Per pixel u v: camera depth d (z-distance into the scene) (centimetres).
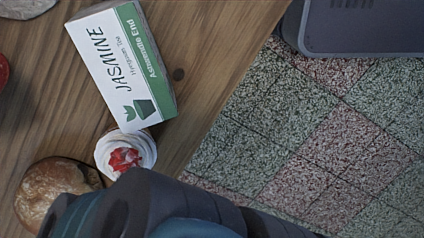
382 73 125.9
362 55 88.0
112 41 25.2
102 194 8.8
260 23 33.6
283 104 124.8
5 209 39.5
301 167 143.1
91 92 34.0
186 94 36.1
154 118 29.2
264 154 135.5
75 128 35.8
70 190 34.2
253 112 124.1
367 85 127.4
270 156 136.7
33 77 32.2
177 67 34.4
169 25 32.0
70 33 24.3
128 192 7.0
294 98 124.3
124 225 6.4
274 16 33.5
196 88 36.0
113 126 34.4
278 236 8.4
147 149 34.0
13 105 33.2
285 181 145.6
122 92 27.4
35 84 32.5
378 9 82.0
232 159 133.8
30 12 28.3
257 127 128.0
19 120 34.1
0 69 28.8
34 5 28.1
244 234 7.5
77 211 9.3
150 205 6.1
